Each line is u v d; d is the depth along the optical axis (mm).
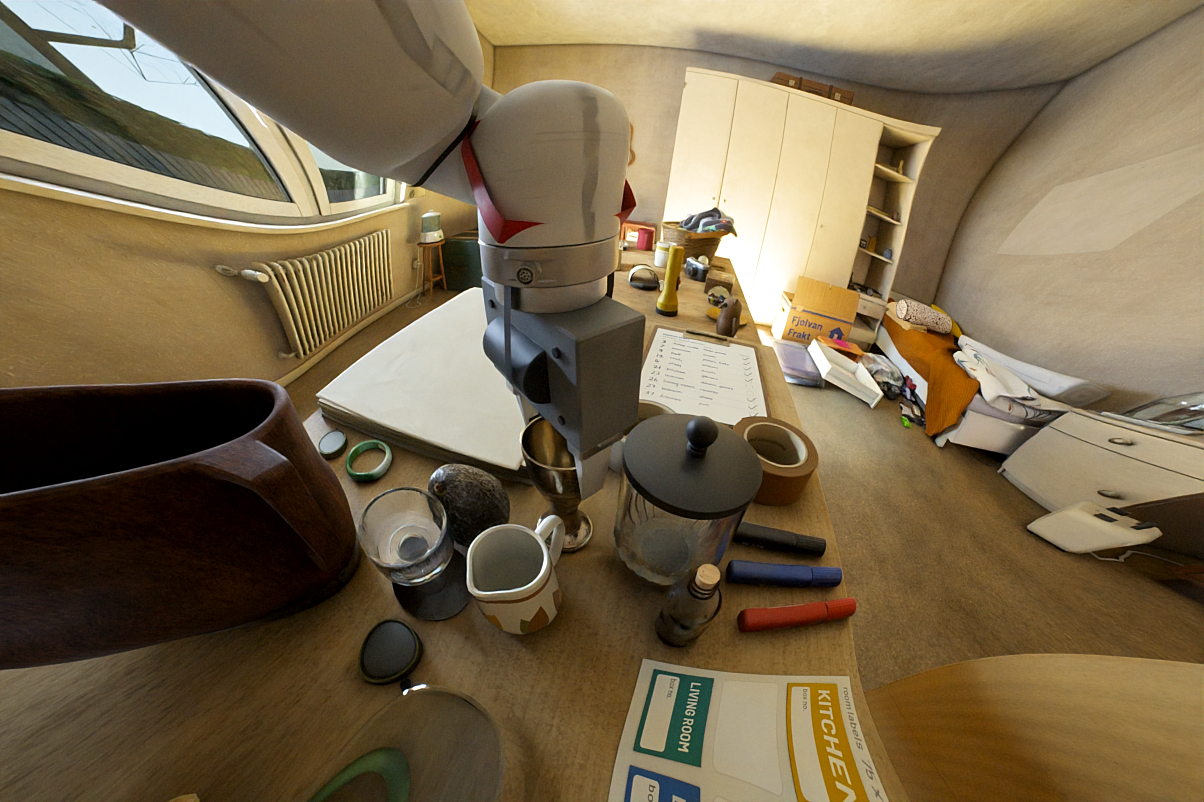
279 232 1311
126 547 136
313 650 189
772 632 271
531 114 117
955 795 261
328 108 75
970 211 2484
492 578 262
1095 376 1615
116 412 167
